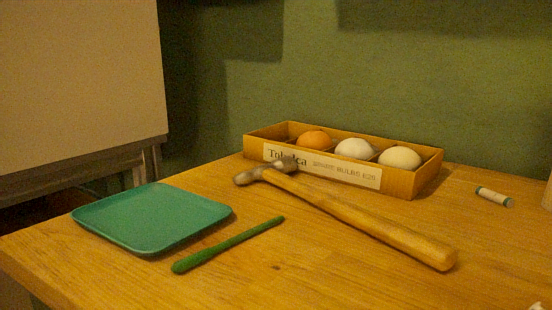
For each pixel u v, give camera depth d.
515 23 0.578
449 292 0.360
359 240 0.442
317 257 0.409
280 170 0.603
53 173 0.666
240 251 0.418
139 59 0.720
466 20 0.613
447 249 0.386
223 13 0.879
